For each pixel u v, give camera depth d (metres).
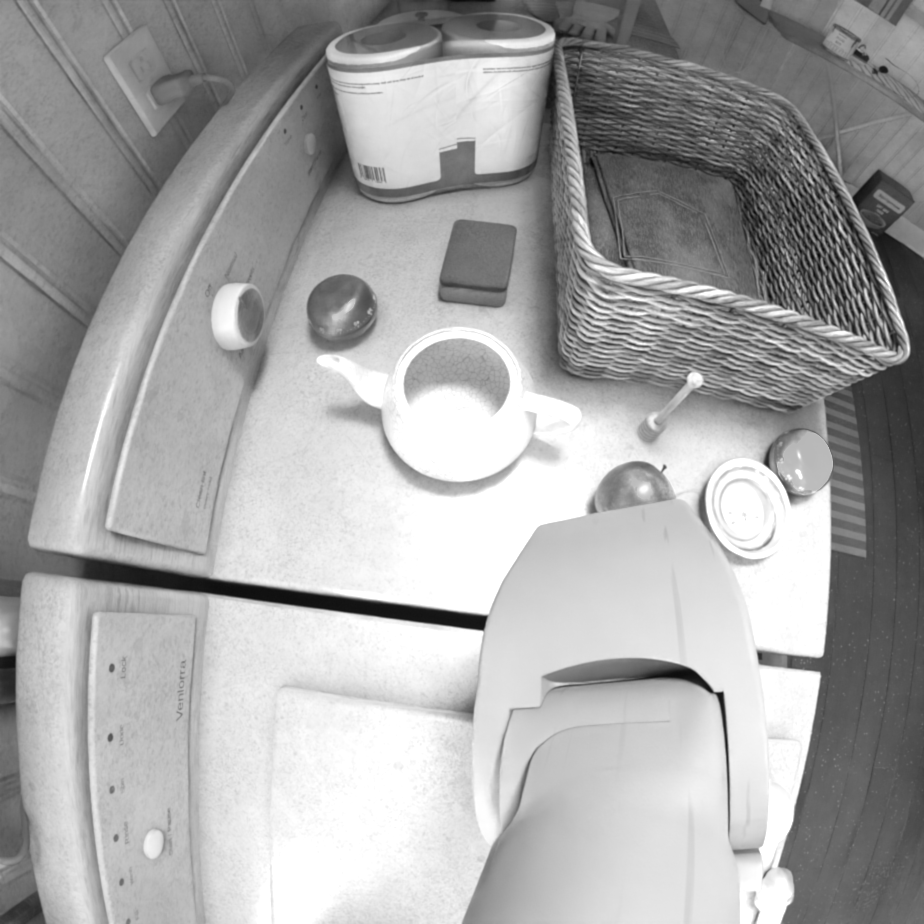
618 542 0.151
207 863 0.389
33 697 0.223
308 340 0.401
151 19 0.114
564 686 0.152
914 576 1.348
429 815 0.371
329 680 0.396
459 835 0.371
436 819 0.371
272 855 0.369
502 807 0.117
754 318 0.252
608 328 0.306
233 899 0.389
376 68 0.219
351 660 0.396
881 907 1.321
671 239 0.379
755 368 0.325
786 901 0.338
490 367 0.385
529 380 0.338
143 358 0.246
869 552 1.344
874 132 0.858
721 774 0.096
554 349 0.405
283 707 0.371
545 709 0.130
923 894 1.327
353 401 0.401
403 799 0.371
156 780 0.317
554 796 0.100
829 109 0.873
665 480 0.338
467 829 0.371
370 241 0.405
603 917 0.069
